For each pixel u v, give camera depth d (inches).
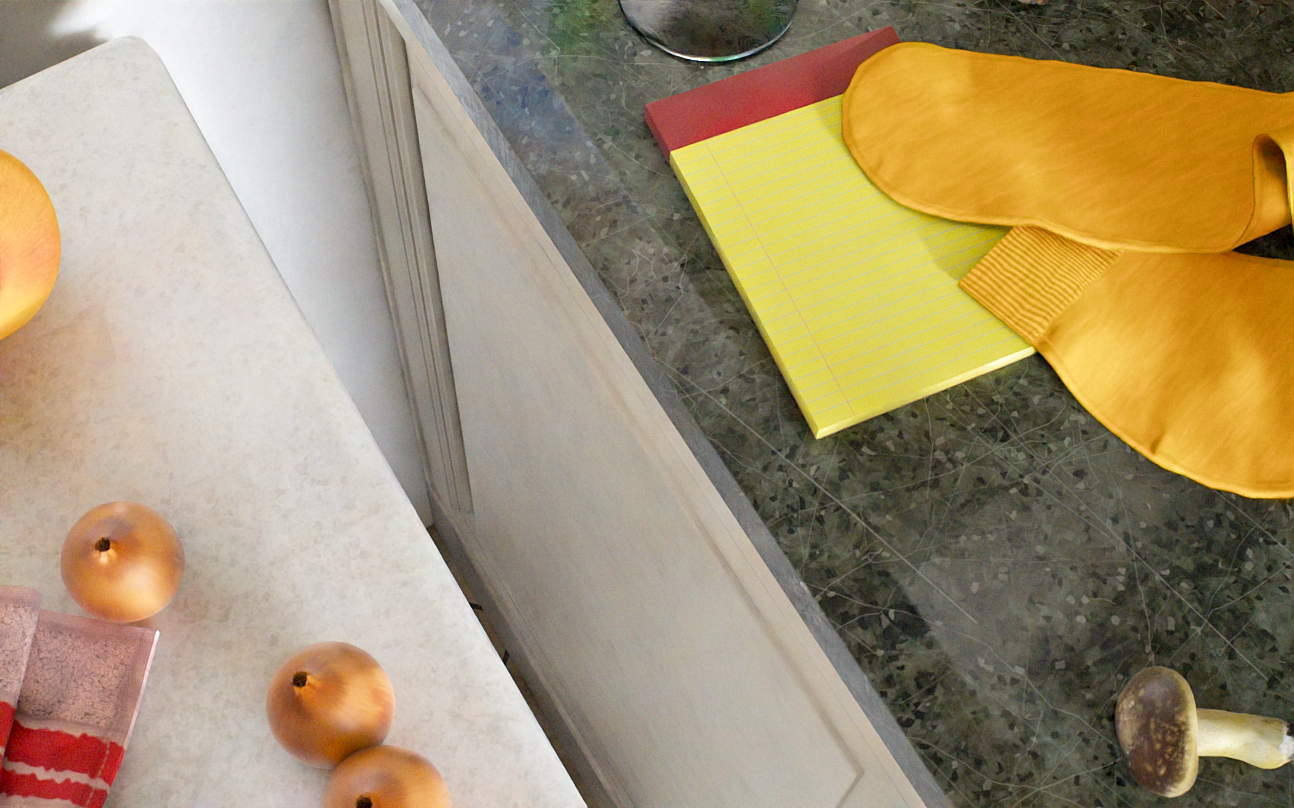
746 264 21.86
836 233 22.13
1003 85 23.59
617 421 27.74
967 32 24.19
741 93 23.11
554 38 23.84
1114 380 21.49
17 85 26.13
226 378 23.80
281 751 21.39
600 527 33.12
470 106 24.62
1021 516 20.71
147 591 20.97
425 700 21.78
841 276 21.83
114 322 24.15
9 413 23.42
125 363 23.85
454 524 54.14
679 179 22.71
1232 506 20.87
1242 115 23.60
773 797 30.51
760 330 21.68
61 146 25.53
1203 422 21.30
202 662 21.88
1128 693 18.94
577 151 23.11
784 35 24.02
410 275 39.26
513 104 23.67
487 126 24.27
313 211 38.89
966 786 19.50
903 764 20.52
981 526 20.63
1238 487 20.92
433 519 58.05
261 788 21.15
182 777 21.17
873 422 21.23
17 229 22.12
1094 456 21.13
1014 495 20.84
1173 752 18.25
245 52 32.93
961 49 24.03
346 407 23.84
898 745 20.34
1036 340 21.42
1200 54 24.20
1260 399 21.45
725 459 21.46
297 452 23.32
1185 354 21.75
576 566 37.61
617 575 33.85
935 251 22.07
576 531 35.62
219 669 21.85
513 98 23.69
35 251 22.49
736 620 26.80
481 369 36.78
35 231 22.49
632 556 31.68
